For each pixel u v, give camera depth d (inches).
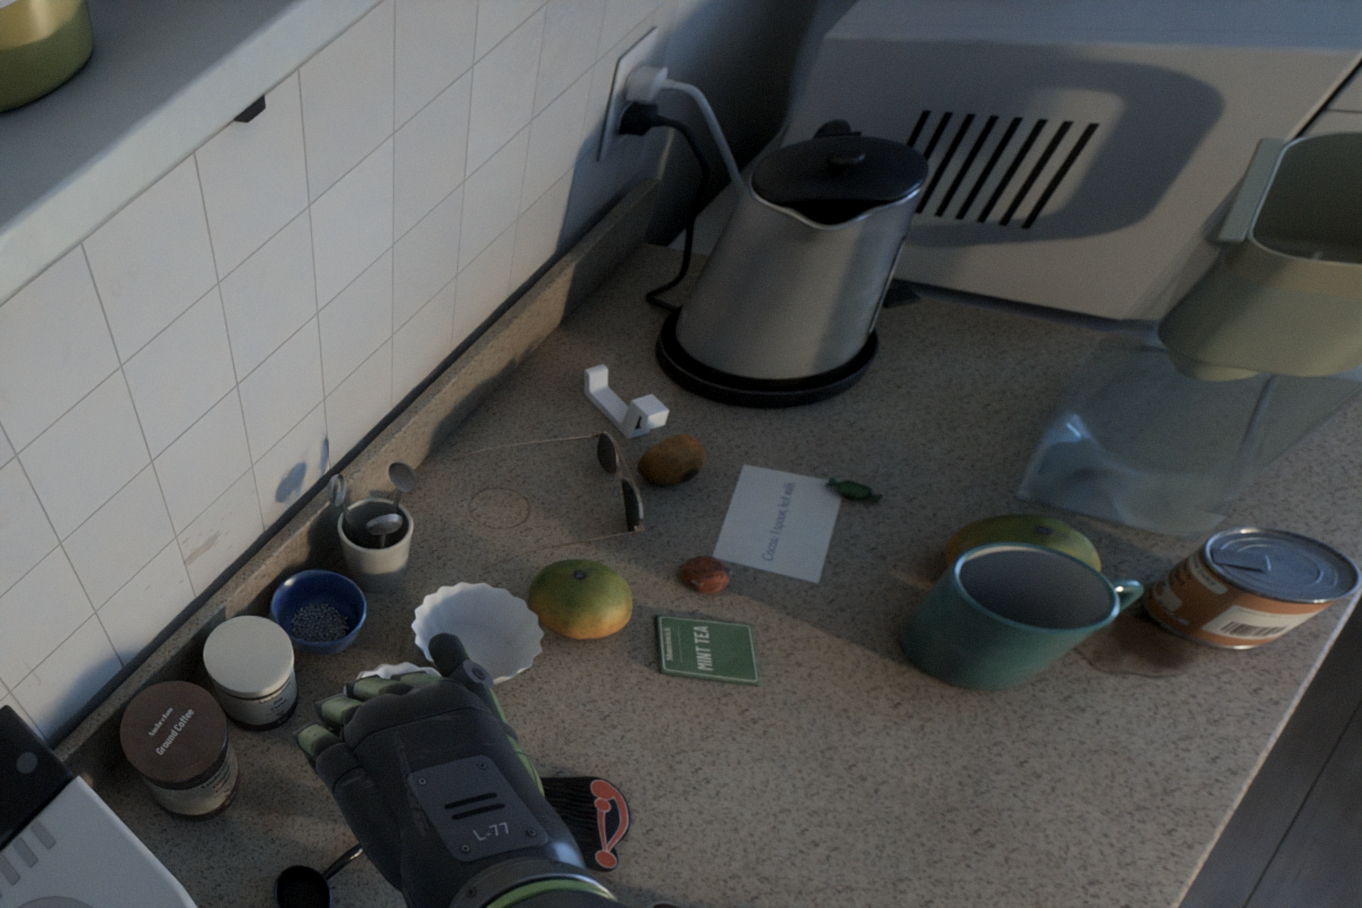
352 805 12.82
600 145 34.62
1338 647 47.72
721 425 32.65
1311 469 24.83
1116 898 20.68
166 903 17.73
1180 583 23.03
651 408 32.06
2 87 11.29
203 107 10.46
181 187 21.22
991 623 22.42
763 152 42.72
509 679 29.40
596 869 24.67
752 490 30.54
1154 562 24.78
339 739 13.78
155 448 25.94
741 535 29.65
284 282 25.86
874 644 26.05
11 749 21.51
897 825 23.08
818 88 32.47
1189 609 22.93
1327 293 20.08
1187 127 26.10
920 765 23.74
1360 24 23.41
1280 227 23.51
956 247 32.46
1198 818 21.05
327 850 27.99
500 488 34.43
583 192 35.92
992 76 28.63
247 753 31.13
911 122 31.04
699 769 25.62
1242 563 21.97
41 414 22.11
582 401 35.70
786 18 40.93
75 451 23.68
